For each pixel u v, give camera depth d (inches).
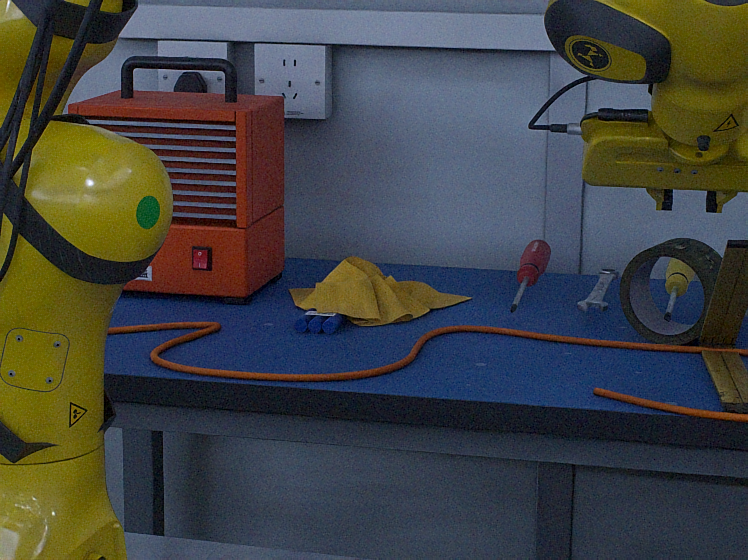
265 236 77.98
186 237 75.87
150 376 65.11
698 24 55.29
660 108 59.75
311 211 85.93
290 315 74.41
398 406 63.11
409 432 64.86
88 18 47.47
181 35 84.36
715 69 56.57
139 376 65.11
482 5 82.04
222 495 90.09
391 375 65.51
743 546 84.61
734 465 62.43
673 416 60.97
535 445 63.90
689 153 61.62
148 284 76.71
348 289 73.79
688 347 68.99
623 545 85.92
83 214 48.28
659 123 60.38
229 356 67.89
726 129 59.27
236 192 74.99
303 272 82.64
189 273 76.18
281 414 65.83
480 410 62.47
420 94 83.55
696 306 76.79
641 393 63.54
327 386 63.99
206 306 75.83
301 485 89.01
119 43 86.33
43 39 49.49
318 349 69.04
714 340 69.47
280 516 89.62
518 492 86.55
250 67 85.12
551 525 86.36
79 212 48.26
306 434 65.77
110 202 48.42
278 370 66.01
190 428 66.76
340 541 89.17
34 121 48.80
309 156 85.38
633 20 56.28
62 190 48.48
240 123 74.29
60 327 50.73
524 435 63.91
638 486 85.14
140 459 86.81
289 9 82.95
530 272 75.86
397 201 84.87
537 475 86.01
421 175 84.35
